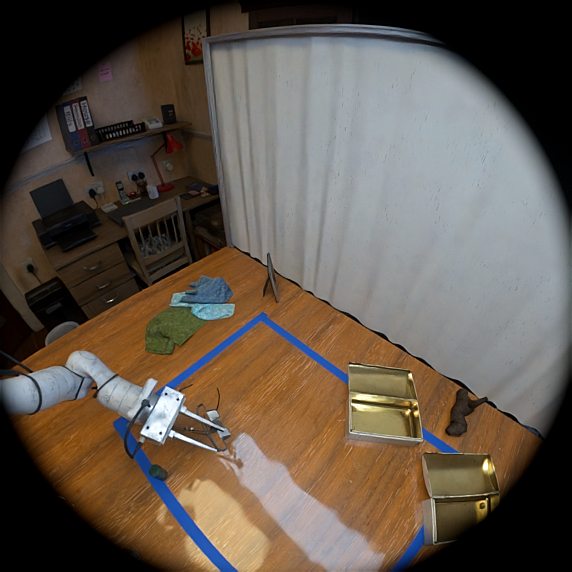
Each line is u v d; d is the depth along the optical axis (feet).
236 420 2.503
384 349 3.126
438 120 1.730
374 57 1.757
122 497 1.951
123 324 3.332
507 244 1.810
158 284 3.906
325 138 2.453
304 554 1.731
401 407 2.597
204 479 2.115
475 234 1.949
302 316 3.489
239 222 4.188
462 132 1.665
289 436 2.404
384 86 1.854
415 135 1.884
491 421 2.450
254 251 4.346
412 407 2.550
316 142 2.521
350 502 2.003
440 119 1.719
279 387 2.762
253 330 3.306
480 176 1.738
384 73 1.794
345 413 2.567
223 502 1.993
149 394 1.661
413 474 2.143
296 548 1.763
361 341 3.209
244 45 2.418
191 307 3.454
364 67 1.855
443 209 2.040
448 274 2.280
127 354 3.005
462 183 1.835
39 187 5.061
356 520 1.903
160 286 3.874
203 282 3.766
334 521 1.903
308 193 2.914
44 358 2.895
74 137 4.555
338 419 2.524
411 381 2.689
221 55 2.682
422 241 2.335
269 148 2.979
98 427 2.372
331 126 2.335
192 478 2.115
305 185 2.893
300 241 3.438
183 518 1.885
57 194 5.398
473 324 2.318
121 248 7.304
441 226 2.115
